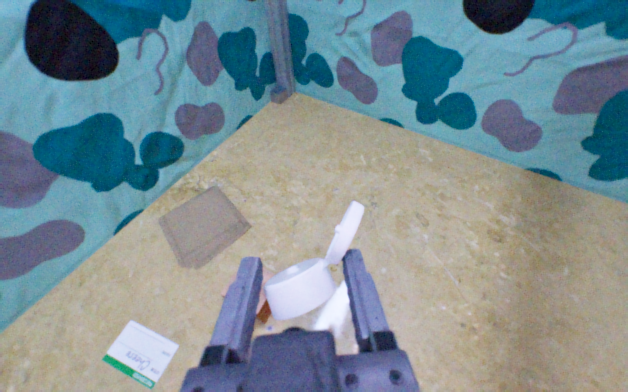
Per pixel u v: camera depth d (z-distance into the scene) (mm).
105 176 347
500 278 343
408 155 479
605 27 291
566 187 428
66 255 345
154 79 350
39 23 241
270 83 561
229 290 129
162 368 291
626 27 283
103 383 284
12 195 274
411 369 85
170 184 443
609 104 335
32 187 285
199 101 425
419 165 464
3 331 317
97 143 322
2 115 245
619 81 315
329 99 571
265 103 574
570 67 329
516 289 334
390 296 332
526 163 444
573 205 407
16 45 235
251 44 471
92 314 327
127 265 364
